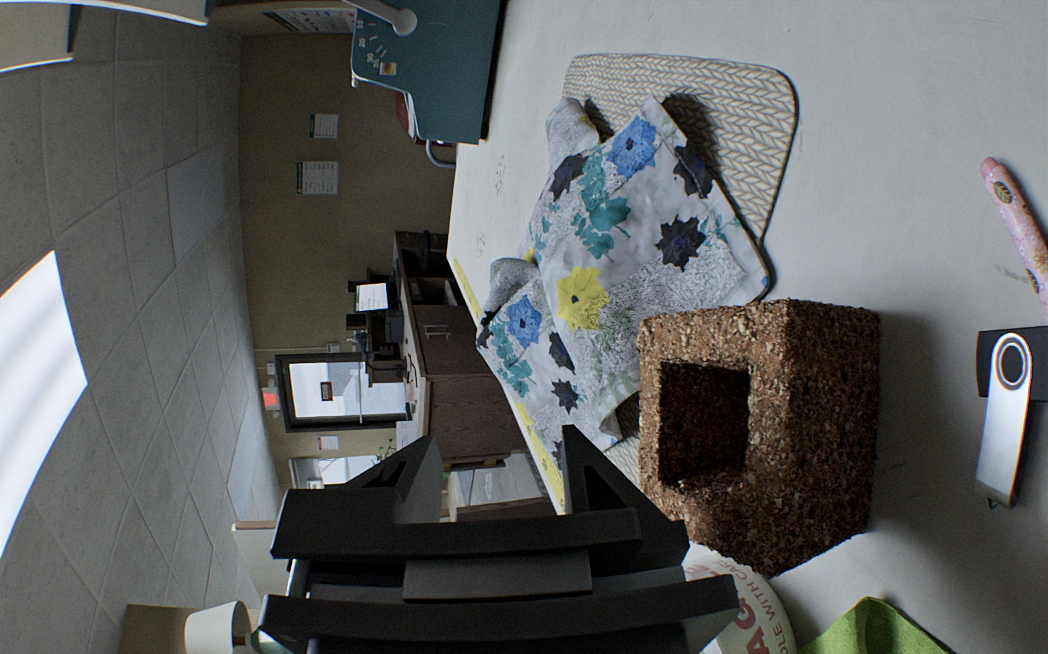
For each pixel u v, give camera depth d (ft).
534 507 5.957
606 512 0.291
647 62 0.776
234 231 11.443
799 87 0.458
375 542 0.289
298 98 10.668
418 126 1.816
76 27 1.073
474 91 1.799
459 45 1.659
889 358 0.388
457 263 2.580
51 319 3.233
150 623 4.542
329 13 6.793
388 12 1.416
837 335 0.363
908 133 0.313
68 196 3.286
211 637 3.898
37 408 2.960
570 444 0.442
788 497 0.344
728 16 0.551
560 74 1.185
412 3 1.491
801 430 0.344
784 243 0.538
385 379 10.836
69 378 3.691
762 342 0.363
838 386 0.369
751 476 0.375
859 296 0.425
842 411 0.374
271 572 5.129
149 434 6.184
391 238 14.115
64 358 3.566
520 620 0.247
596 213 0.775
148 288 6.107
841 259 0.447
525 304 1.087
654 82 0.766
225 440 10.871
